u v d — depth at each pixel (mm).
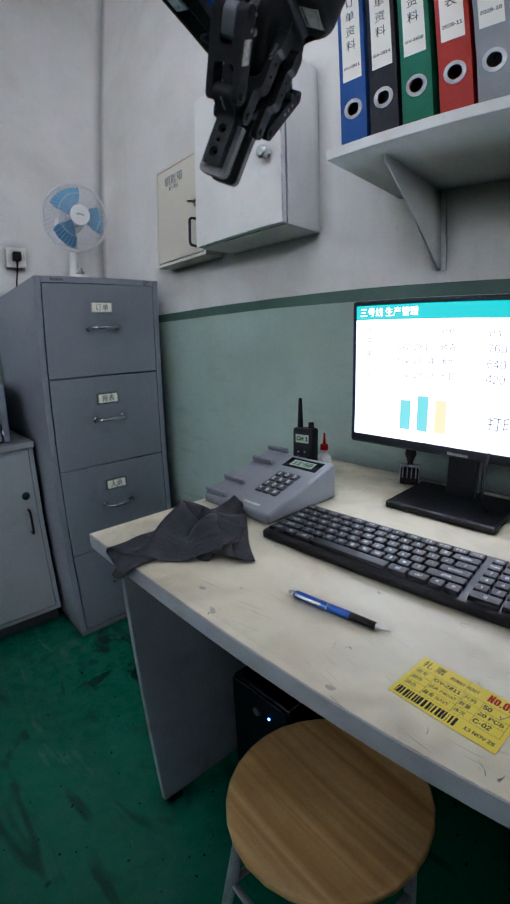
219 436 1565
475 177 745
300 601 526
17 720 1148
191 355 1598
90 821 862
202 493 1715
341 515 740
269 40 227
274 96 265
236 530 717
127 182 1719
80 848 794
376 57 599
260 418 1393
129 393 1568
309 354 1199
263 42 225
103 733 1131
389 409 871
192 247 1360
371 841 462
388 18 565
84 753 1057
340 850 454
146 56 1471
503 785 264
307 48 975
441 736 316
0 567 1469
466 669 390
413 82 606
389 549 608
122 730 1147
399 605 508
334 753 604
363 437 932
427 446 826
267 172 984
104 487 1557
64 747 1070
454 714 337
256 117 299
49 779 964
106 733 1132
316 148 1021
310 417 1241
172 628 853
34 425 1483
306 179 1015
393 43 573
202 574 595
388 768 570
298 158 983
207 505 862
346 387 1132
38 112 1604
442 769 287
